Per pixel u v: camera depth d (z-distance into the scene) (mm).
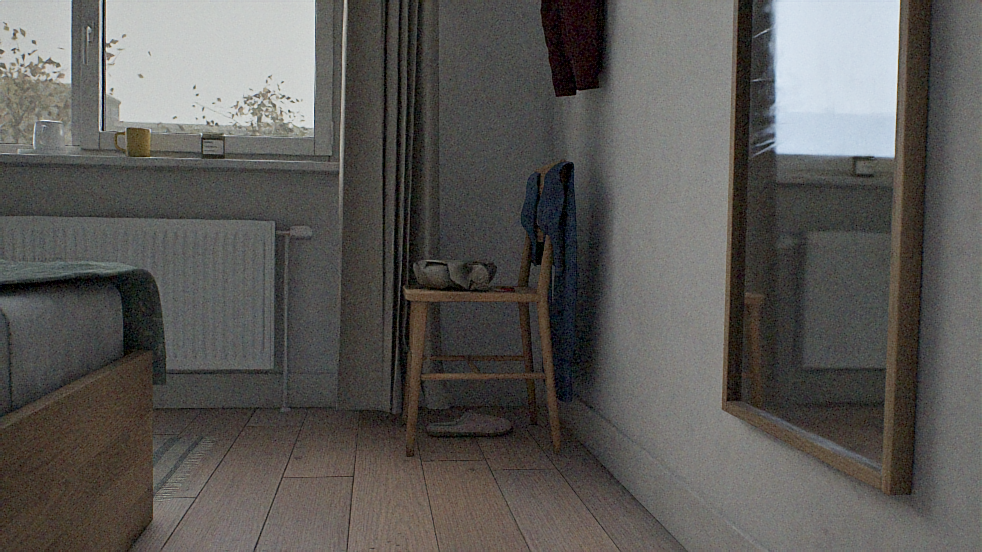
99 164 2736
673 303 1832
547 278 2433
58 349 1369
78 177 2898
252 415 2887
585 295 2600
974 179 910
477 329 3102
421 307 2387
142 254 2838
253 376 2992
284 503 1948
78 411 1352
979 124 903
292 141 3008
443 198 3064
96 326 1557
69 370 1423
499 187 3089
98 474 1453
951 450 941
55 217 2799
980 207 900
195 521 1815
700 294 1680
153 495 1973
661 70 1926
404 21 2703
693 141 1727
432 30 2720
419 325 2387
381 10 2701
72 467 1327
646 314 2013
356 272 2772
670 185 1859
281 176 2986
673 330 1829
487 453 2432
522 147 3093
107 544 1506
